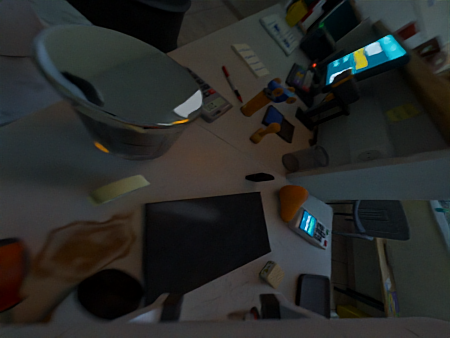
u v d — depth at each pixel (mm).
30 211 147
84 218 167
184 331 51
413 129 411
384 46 515
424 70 391
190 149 268
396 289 1582
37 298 136
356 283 1820
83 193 172
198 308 208
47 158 163
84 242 162
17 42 240
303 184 420
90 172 181
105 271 148
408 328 54
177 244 205
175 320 81
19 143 154
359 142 481
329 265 427
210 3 1778
